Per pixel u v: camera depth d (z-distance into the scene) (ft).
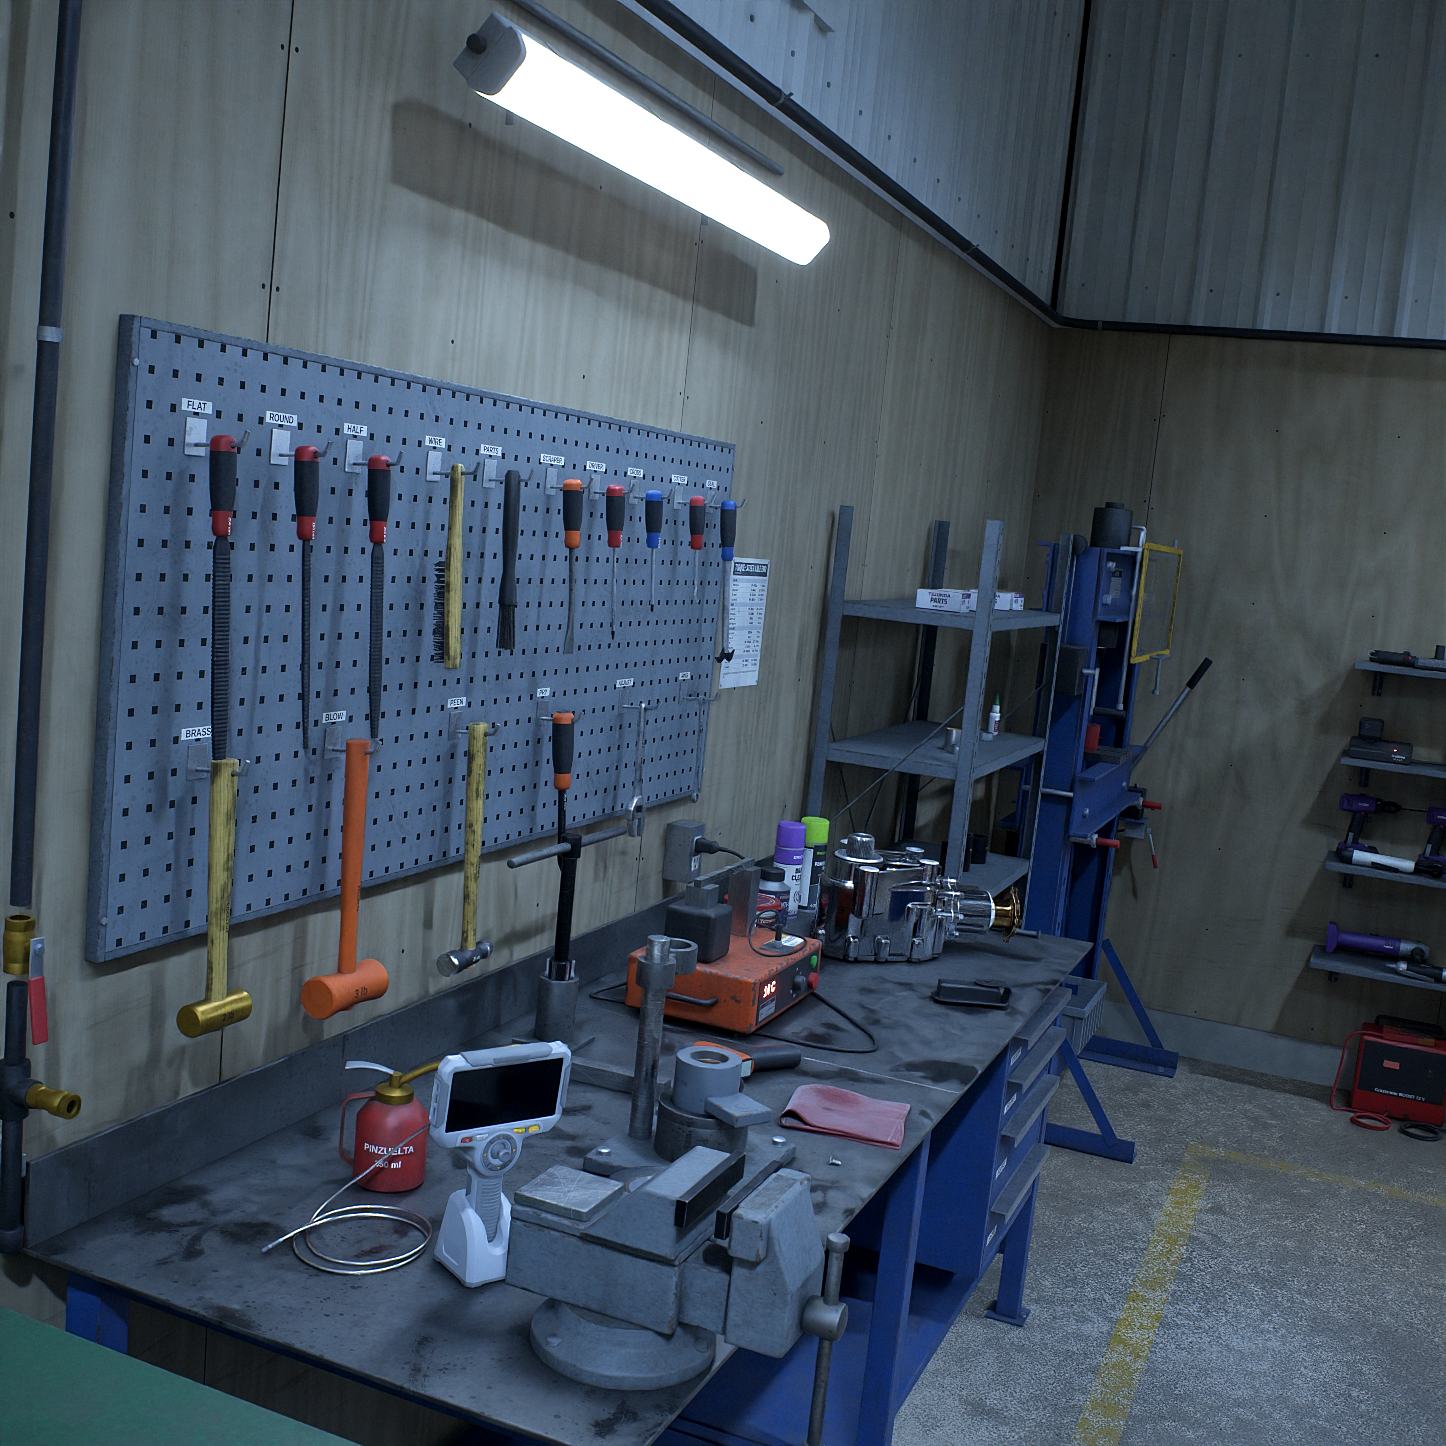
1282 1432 10.902
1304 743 18.506
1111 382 19.053
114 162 5.517
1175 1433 10.775
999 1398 11.031
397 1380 5.129
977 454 16.813
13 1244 5.530
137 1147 6.185
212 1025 6.216
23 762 5.320
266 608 6.524
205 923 6.444
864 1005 9.837
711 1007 8.976
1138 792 18.683
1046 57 17.472
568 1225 5.383
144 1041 6.298
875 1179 7.169
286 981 7.104
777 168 10.737
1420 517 17.843
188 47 5.755
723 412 10.633
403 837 7.696
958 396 15.834
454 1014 8.292
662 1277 5.258
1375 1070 17.710
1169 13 18.481
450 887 8.285
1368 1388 11.614
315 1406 7.771
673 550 10.060
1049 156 18.214
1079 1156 15.722
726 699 11.381
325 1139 6.984
